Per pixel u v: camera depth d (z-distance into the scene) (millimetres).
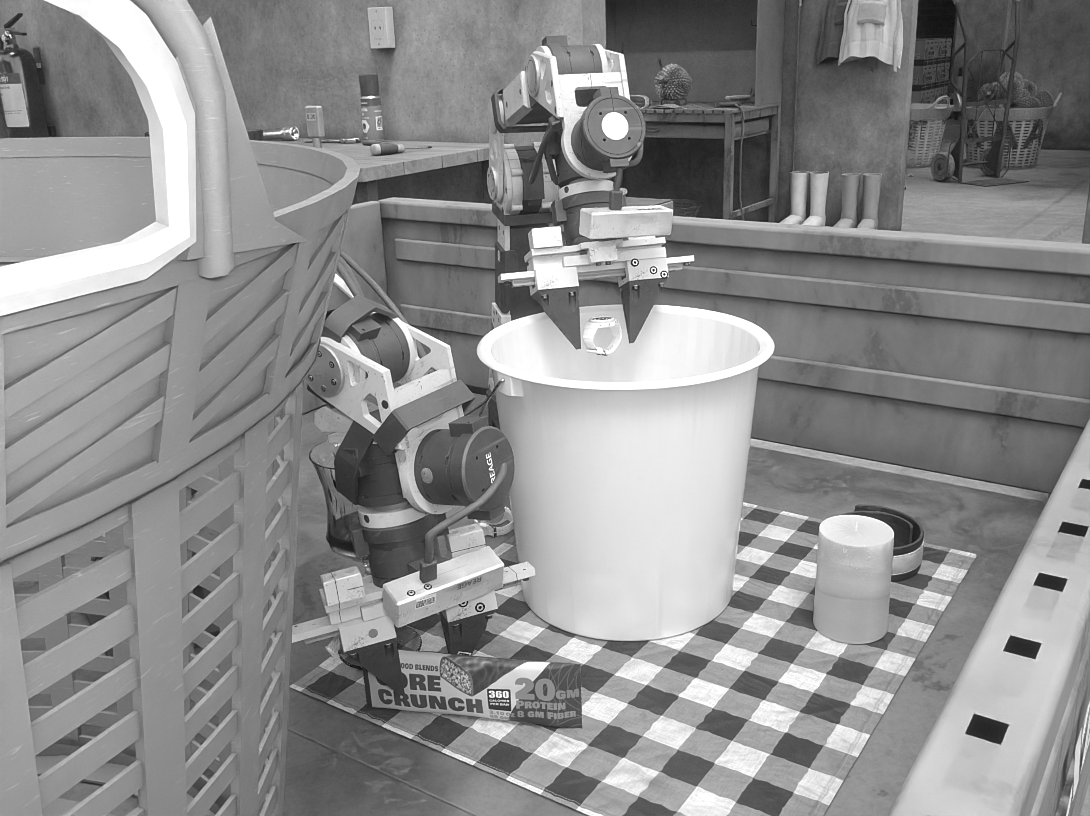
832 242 1301
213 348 369
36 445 306
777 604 1035
